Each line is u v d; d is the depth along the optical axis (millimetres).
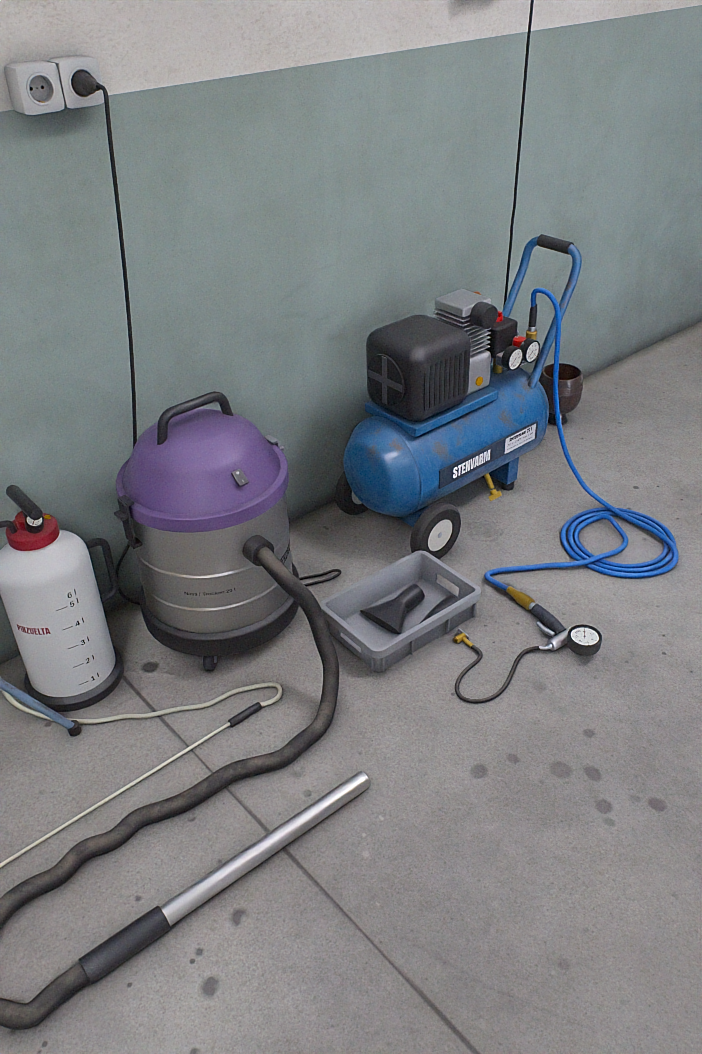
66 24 1394
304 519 2234
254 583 1697
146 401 1791
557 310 2035
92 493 1799
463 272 2252
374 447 1944
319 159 1817
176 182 1631
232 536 1611
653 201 2679
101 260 1599
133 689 1760
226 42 1579
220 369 1878
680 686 1725
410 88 1893
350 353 2111
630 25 2270
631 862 1413
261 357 1938
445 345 1863
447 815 1496
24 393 1611
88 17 1411
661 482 2328
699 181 2800
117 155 1537
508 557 2080
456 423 2009
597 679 1747
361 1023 1221
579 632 1796
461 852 1437
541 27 2068
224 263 1773
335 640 1861
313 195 1845
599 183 2466
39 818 1514
